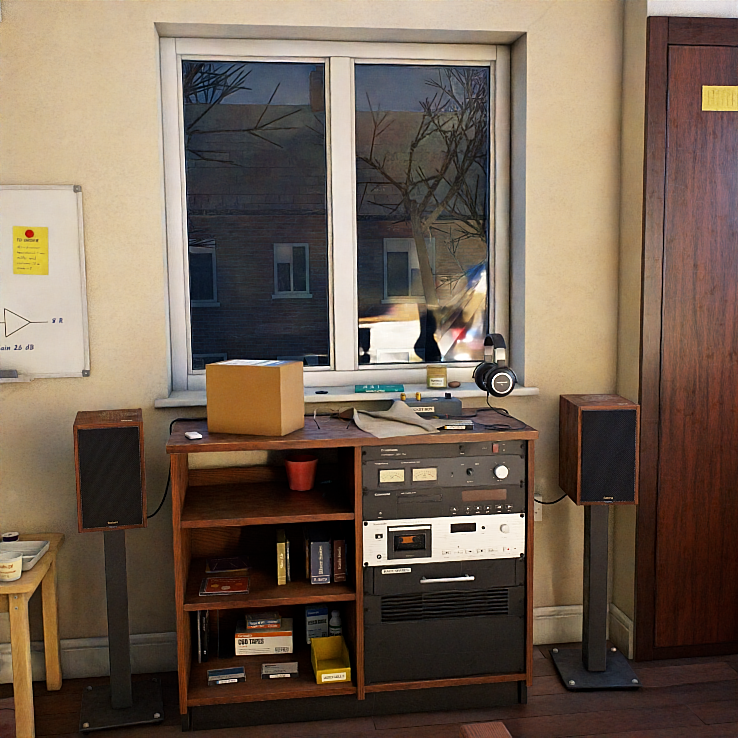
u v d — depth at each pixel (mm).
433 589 2685
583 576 3010
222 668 2805
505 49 3184
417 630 2693
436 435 2613
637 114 2959
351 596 2644
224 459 3023
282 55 3082
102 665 3026
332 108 3122
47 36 2800
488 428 2682
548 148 3062
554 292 3121
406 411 2879
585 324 3150
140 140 2873
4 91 2800
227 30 2952
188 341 3156
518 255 3171
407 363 3288
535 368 3142
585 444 2791
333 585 2715
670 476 3031
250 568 2876
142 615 3042
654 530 3044
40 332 2883
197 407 2991
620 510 3183
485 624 2722
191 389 3160
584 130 3073
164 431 2985
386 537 2648
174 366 3143
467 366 3309
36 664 2995
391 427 2670
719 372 3015
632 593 3102
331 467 3035
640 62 2927
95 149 2857
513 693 2799
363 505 2627
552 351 3143
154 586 3037
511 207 3237
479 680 2726
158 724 2703
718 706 2778
